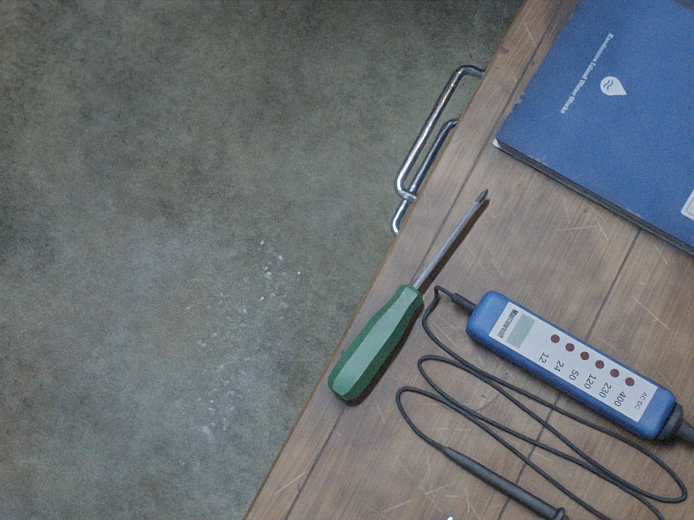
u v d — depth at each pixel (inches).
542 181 37.22
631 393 34.29
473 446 35.04
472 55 75.05
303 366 69.88
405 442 35.10
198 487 68.09
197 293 71.16
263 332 70.46
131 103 74.50
